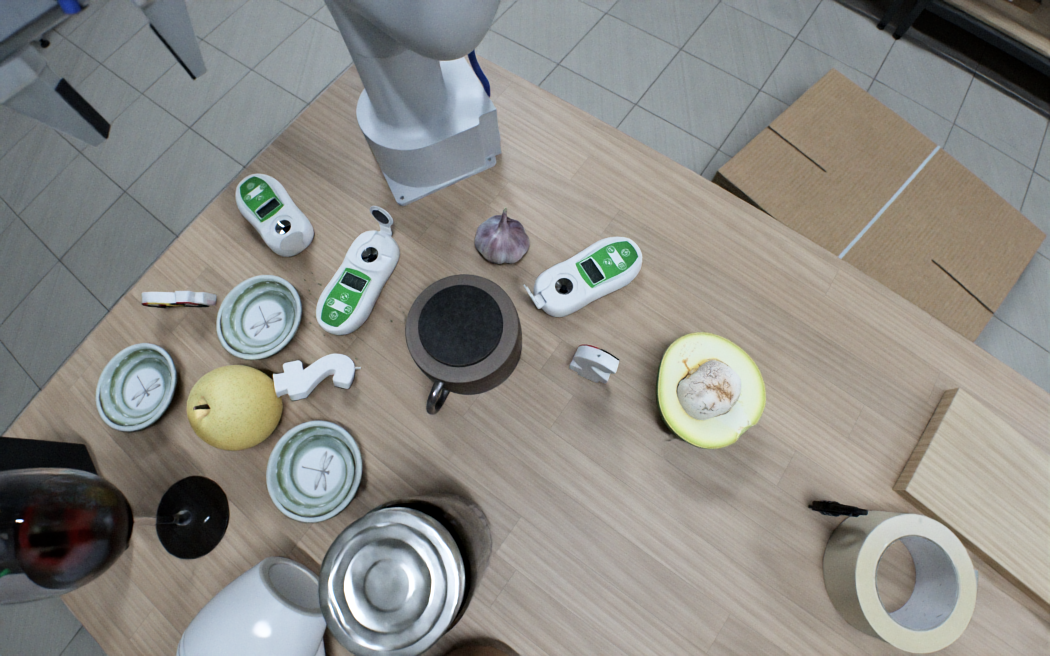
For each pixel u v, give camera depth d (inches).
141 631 16.60
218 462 18.47
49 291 58.83
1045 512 16.09
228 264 21.10
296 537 17.55
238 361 19.71
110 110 67.84
